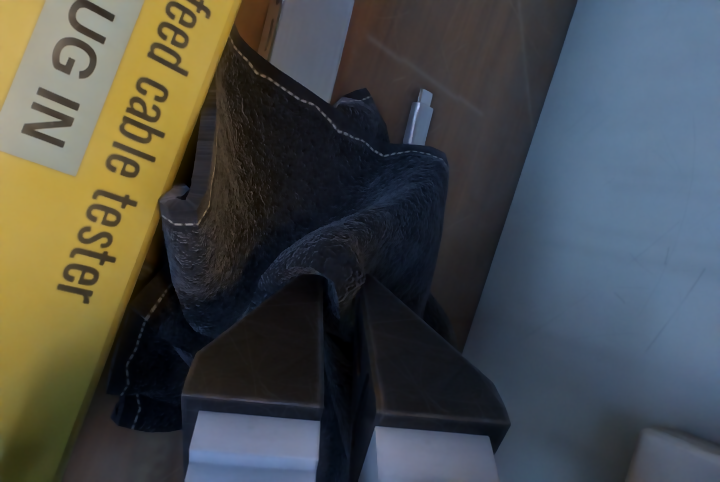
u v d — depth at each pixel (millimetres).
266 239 176
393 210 165
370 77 228
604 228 255
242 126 177
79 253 127
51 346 127
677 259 227
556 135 290
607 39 285
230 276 161
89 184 126
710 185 226
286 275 146
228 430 96
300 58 195
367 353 120
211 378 100
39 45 116
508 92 284
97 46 123
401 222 167
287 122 186
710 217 223
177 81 135
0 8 111
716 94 236
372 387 108
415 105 240
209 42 139
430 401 104
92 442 180
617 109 269
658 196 241
